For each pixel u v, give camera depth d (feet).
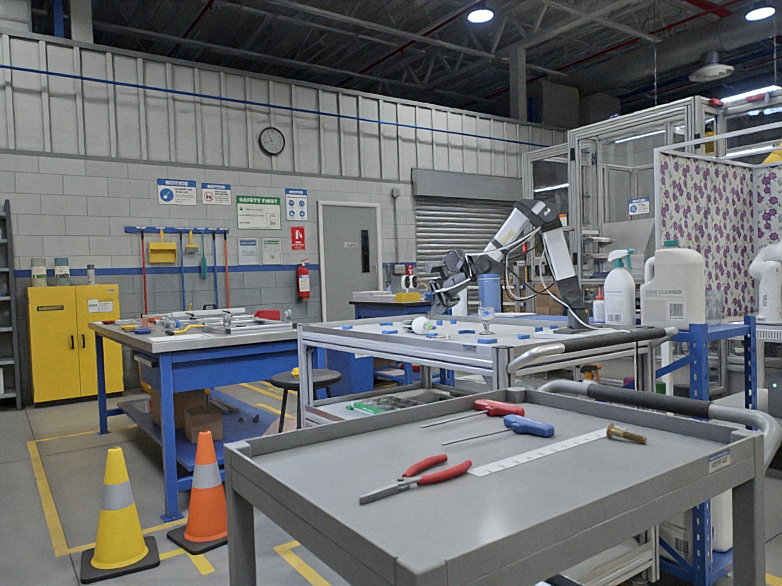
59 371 17.763
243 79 22.563
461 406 3.413
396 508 2.029
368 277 25.638
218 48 31.653
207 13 33.490
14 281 18.257
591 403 3.213
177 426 11.481
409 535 1.816
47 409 17.320
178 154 21.183
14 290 17.211
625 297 6.555
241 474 2.446
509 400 3.612
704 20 36.075
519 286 19.827
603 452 2.567
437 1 32.316
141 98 20.367
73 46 19.191
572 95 35.530
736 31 28.122
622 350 5.593
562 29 30.756
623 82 33.755
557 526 1.735
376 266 25.636
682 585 6.581
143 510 9.319
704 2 29.717
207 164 21.789
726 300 12.547
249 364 9.811
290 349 10.062
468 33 36.463
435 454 2.620
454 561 1.502
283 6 27.051
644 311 6.333
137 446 13.018
